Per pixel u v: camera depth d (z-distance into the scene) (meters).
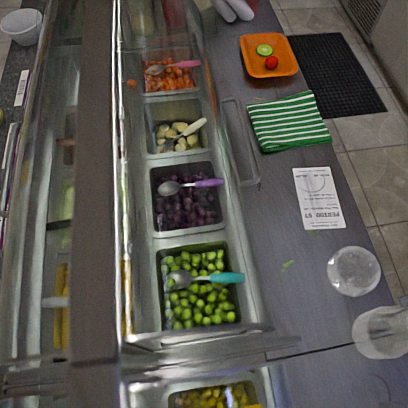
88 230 0.293
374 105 1.972
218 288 0.607
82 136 0.343
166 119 0.819
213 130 0.733
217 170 0.678
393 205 1.654
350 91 2.025
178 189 0.670
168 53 0.864
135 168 0.684
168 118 0.817
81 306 0.262
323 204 0.641
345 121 1.914
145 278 0.575
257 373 0.505
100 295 0.266
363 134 1.870
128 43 0.835
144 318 0.543
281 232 0.613
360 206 1.650
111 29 0.435
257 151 0.701
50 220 0.626
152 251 0.594
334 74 2.096
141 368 0.363
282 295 0.558
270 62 0.793
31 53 0.848
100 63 0.397
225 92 0.782
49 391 0.293
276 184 0.662
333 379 0.497
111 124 0.355
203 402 0.538
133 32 0.830
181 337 0.526
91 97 0.370
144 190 0.659
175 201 0.694
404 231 1.588
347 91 2.024
